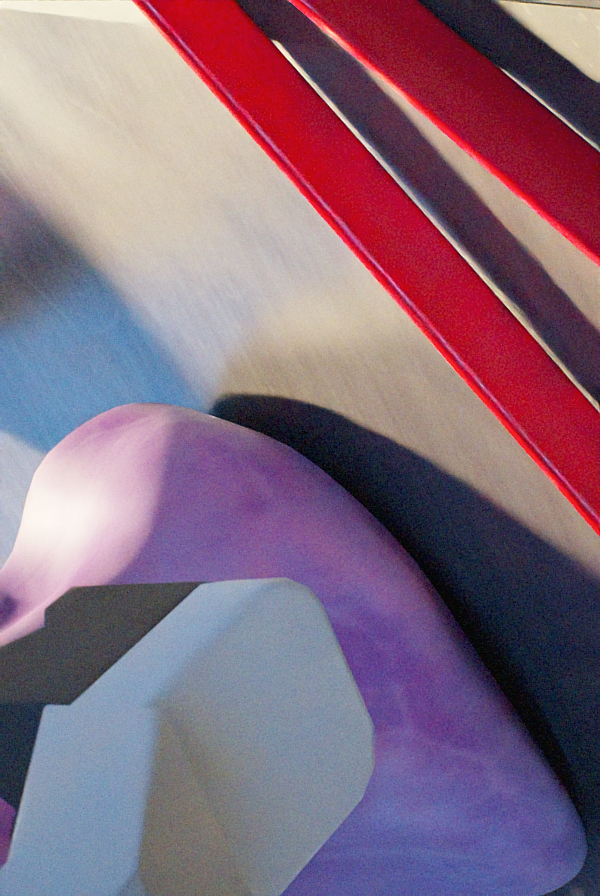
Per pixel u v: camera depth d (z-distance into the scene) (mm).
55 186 343
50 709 137
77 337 379
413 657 304
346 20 223
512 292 249
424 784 303
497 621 311
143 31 283
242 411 339
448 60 221
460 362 248
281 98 253
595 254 210
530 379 248
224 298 317
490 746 305
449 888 327
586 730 309
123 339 361
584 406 248
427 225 252
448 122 217
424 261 250
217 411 347
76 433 338
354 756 151
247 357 324
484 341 248
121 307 353
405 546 320
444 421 284
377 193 252
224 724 141
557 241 235
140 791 124
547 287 242
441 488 298
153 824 122
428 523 309
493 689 309
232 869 137
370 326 284
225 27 255
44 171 343
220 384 339
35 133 336
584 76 211
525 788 308
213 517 307
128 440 325
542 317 247
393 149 251
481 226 246
